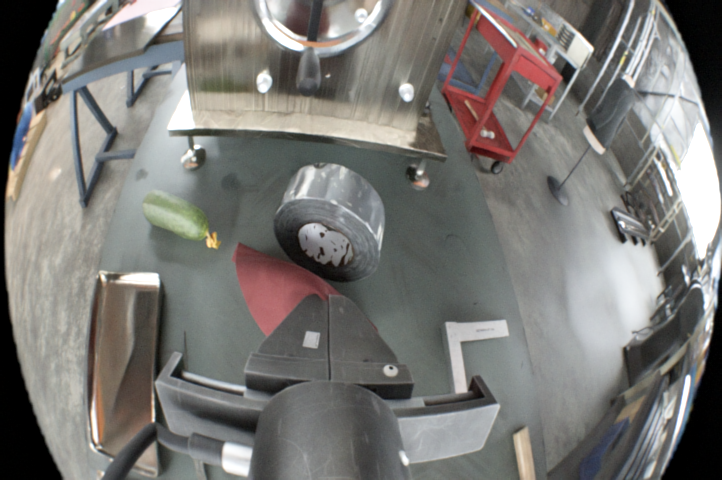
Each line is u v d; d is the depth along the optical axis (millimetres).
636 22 2469
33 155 733
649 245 2932
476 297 487
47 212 722
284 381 98
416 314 440
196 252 385
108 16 1718
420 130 529
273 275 198
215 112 414
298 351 124
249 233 428
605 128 1400
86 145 1020
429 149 507
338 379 102
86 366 227
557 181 2141
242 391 100
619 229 2300
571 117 3687
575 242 1802
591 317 1466
